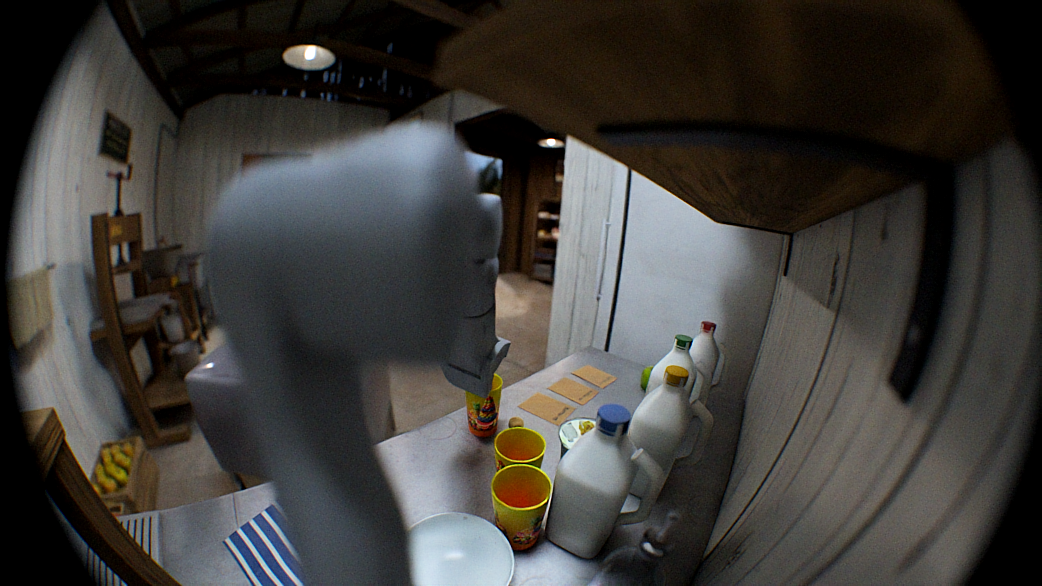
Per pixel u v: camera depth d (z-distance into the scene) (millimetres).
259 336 53
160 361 1000
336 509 56
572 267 2000
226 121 2097
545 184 5894
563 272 2055
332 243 52
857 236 162
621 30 60
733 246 817
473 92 114
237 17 1027
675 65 72
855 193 129
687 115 111
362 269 53
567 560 326
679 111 109
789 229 482
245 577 162
